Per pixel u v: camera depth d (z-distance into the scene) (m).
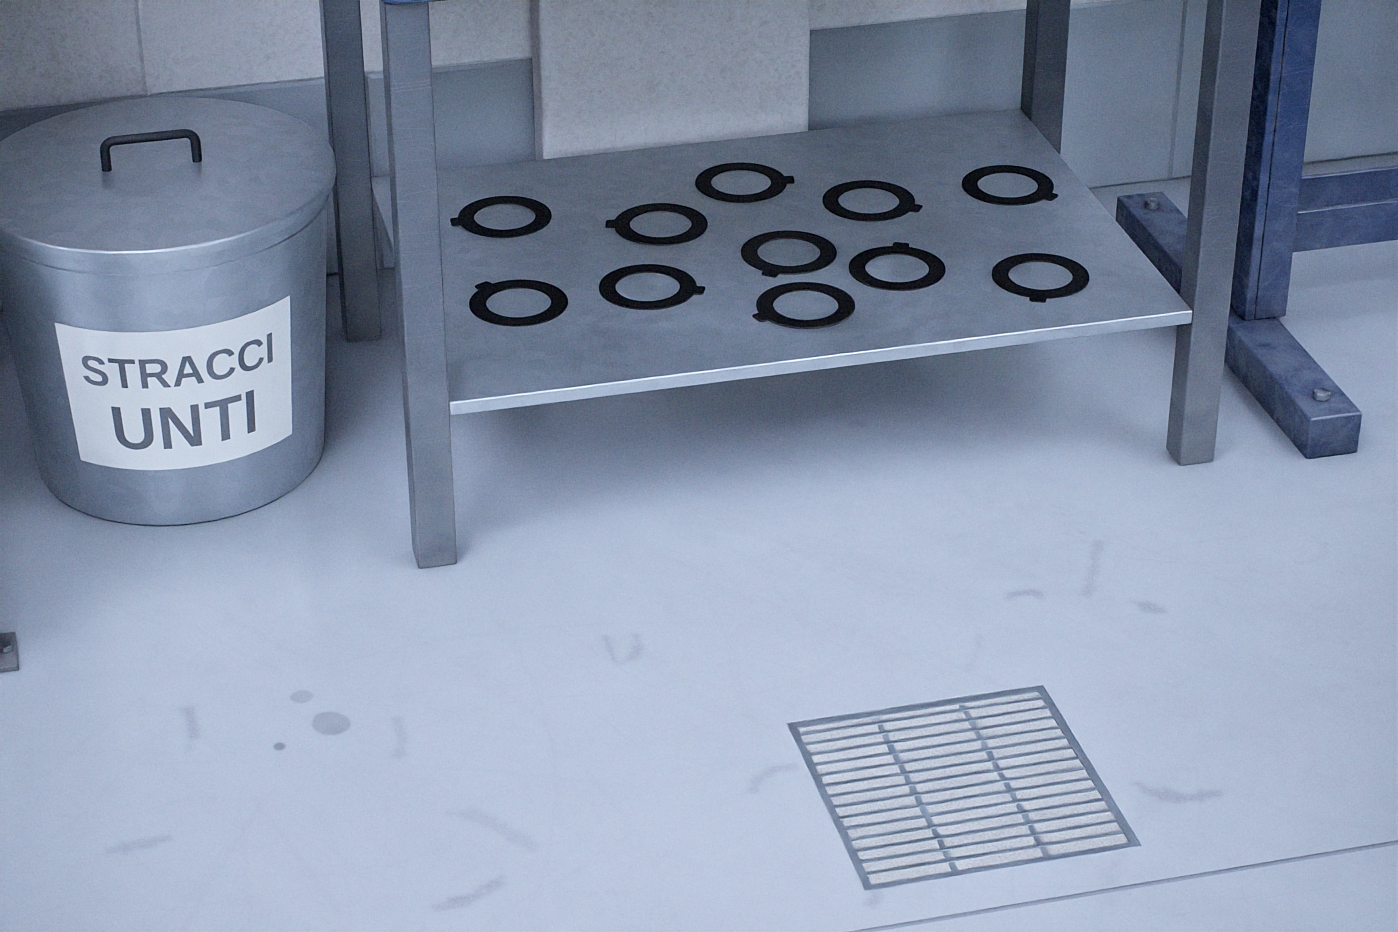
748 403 3.208
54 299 2.858
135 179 2.920
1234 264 3.270
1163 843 2.543
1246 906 2.469
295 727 2.693
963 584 2.896
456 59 3.374
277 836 2.554
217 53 3.300
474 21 3.356
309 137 3.016
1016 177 3.270
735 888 2.492
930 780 2.623
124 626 2.836
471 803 2.594
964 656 2.789
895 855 2.531
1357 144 3.735
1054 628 2.829
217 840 2.550
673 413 3.190
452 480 2.879
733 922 2.453
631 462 3.100
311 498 3.039
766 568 2.922
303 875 2.508
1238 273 3.262
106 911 2.468
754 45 3.390
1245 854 2.529
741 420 3.176
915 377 3.257
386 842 2.547
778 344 2.936
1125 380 3.250
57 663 2.783
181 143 2.994
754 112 3.434
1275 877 2.502
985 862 2.524
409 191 2.711
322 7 3.128
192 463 2.952
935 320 2.979
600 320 2.981
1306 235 3.244
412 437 2.844
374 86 3.365
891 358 2.935
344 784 2.618
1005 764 2.645
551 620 2.843
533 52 3.375
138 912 2.466
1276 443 3.131
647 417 3.182
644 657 2.789
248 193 2.898
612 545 2.960
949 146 3.342
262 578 2.909
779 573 2.914
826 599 2.874
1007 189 3.244
